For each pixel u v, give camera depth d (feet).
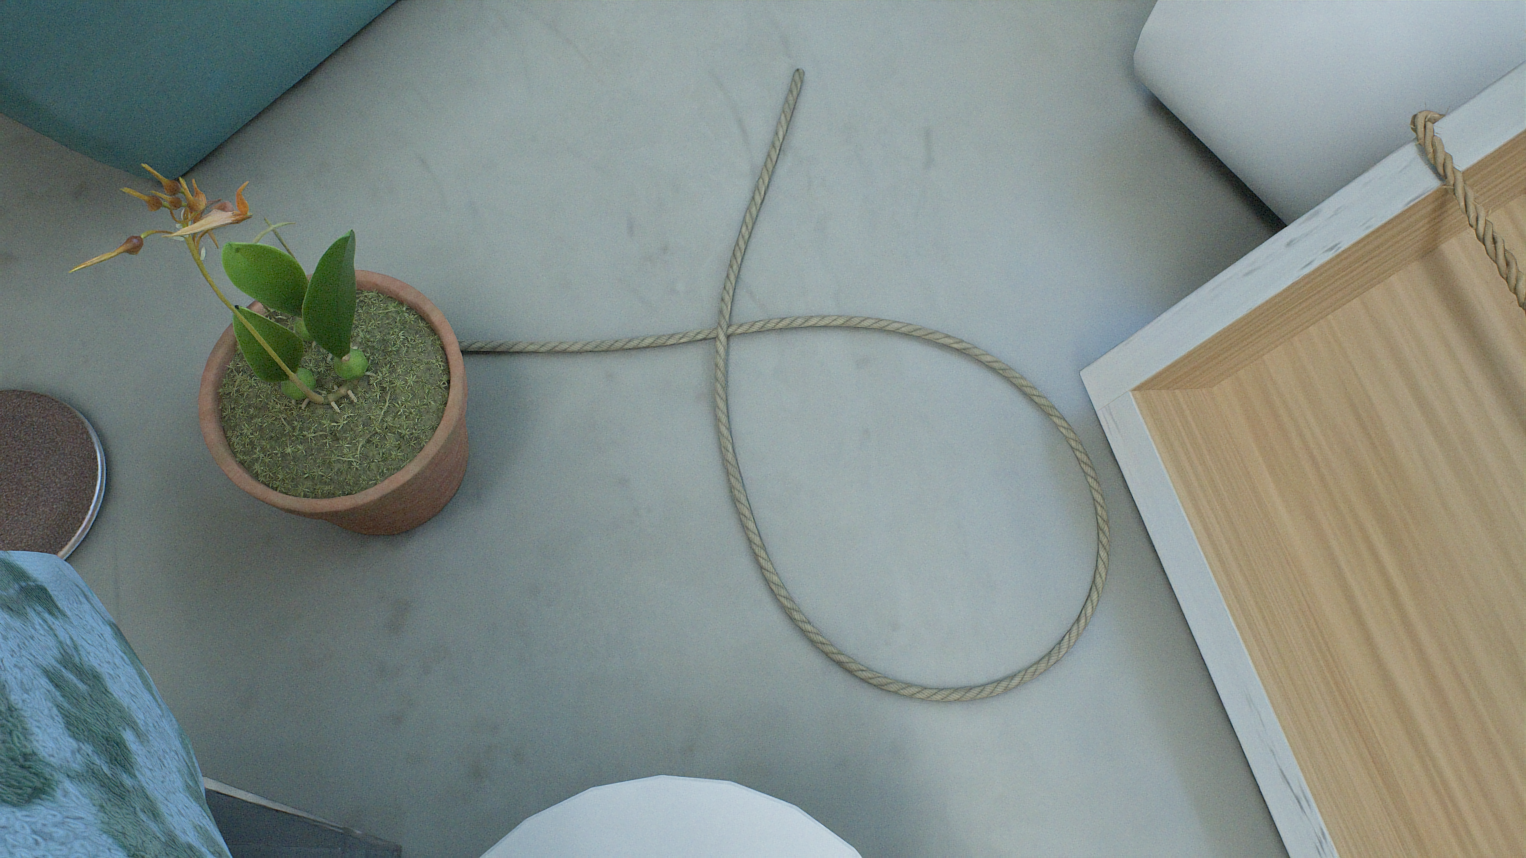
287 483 1.011
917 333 1.225
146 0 1.029
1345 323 1.077
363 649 1.124
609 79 1.334
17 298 1.238
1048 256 1.268
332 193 1.283
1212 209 1.288
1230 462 1.134
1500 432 0.985
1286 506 1.122
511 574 1.149
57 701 0.481
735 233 1.273
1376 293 1.056
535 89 1.329
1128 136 1.317
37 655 0.495
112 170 1.289
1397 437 1.046
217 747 1.093
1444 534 1.020
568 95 1.327
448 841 1.068
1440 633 1.024
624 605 1.140
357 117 1.315
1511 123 0.860
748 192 1.289
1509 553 0.983
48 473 1.158
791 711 1.109
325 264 0.876
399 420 1.022
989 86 1.337
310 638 1.127
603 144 1.307
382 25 1.355
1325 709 1.045
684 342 1.230
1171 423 1.113
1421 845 1.031
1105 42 1.358
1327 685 1.061
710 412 1.205
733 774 1.090
